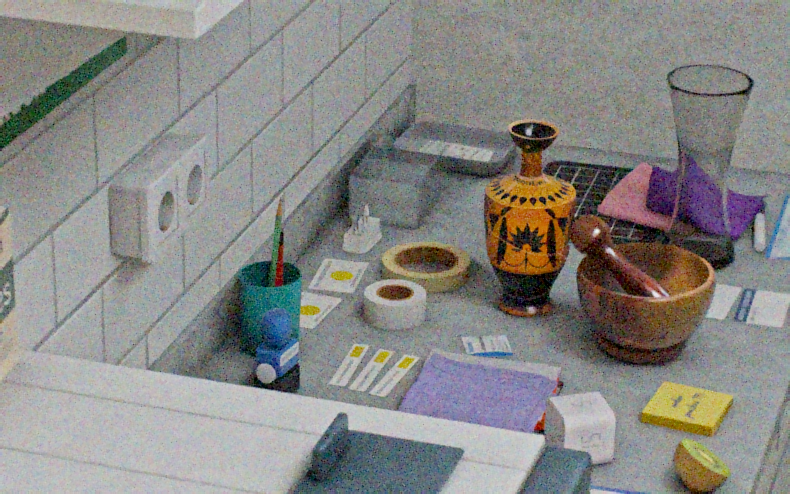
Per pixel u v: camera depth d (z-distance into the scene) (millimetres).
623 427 2394
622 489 2279
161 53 2289
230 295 2553
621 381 2488
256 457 1528
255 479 1502
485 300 2667
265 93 2597
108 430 1559
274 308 2493
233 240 2564
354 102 2920
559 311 2643
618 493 2263
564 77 3077
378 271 2735
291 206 2740
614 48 3039
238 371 2497
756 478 2318
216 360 2520
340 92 2859
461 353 2543
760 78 2993
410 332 2589
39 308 2098
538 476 1518
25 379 1625
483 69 3109
